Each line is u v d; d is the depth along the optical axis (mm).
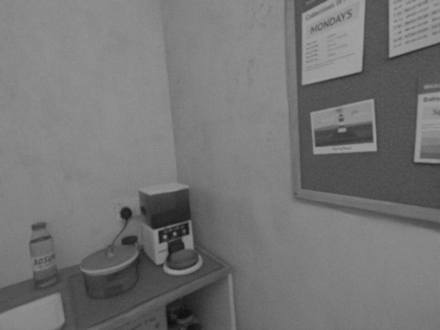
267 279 849
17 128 977
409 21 439
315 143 618
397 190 485
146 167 1271
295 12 625
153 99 1280
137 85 1231
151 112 1276
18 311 793
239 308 1012
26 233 1005
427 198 449
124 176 1211
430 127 432
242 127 863
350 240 588
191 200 1261
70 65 1068
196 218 1238
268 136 766
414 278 492
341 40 537
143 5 1235
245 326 991
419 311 492
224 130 953
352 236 583
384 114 488
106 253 897
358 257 577
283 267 779
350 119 541
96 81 1127
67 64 1062
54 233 1058
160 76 1297
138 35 1226
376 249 543
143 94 1249
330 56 561
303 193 660
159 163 1311
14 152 975
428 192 446
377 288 551
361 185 540
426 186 448
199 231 1227
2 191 959
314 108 611
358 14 505
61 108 1055
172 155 1352
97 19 1122
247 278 943
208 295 1141
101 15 1130
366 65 504
